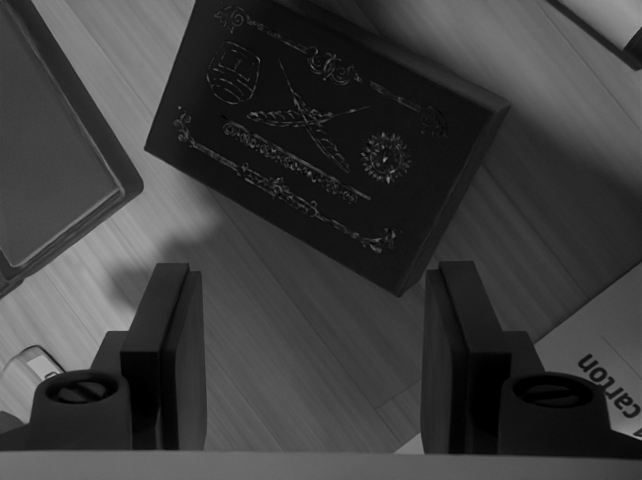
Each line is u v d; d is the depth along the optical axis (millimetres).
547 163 336
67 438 127
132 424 142
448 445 146
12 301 460
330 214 345
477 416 140
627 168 325
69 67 408
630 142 322
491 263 353
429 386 170
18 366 440
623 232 330
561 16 322
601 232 333
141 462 106
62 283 444
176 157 368
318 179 344
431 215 329
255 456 107
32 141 413
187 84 358
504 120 338
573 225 337
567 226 338
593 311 340
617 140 324
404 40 347
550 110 331
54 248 420
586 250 337
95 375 144
